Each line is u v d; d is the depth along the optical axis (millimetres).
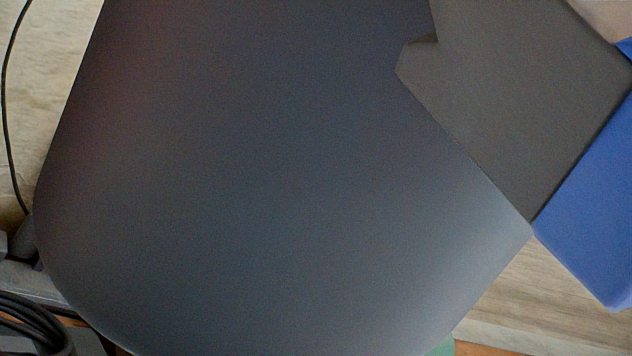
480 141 57
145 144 83
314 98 75
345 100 74
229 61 76
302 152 77
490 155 57
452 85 56
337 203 80
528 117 53
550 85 50
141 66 81
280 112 76
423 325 94
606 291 54
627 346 2589
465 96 56
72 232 93
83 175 90
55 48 1882
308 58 73
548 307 2612
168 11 78
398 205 80
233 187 81
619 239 51
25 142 1943
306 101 75
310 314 88
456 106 57
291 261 84
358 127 75
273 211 81
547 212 55
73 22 1868
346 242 82
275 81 75
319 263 84
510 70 52
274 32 73
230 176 81
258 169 79
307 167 78
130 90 83
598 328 2613
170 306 90
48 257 97
